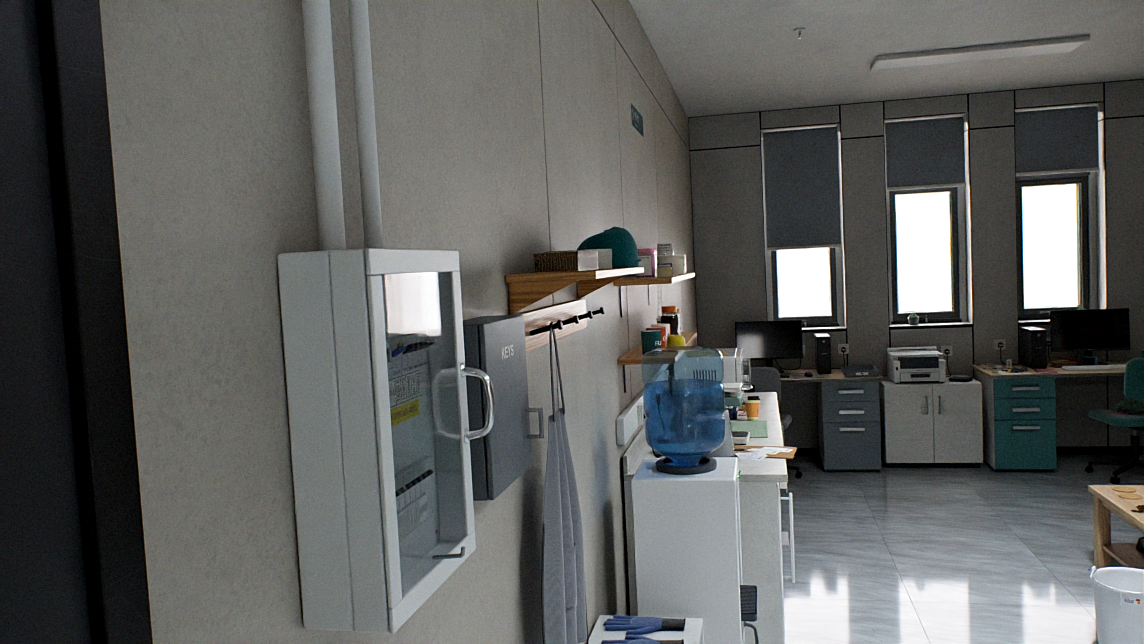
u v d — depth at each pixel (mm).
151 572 783
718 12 4325
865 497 6068
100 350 719
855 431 6711
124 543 738
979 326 7071
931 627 3931
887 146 7189
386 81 1326
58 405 689
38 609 663
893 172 7192
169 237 823
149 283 794
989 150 6961
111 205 737
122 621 732
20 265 658
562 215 2494
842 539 5202
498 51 1920
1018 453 6481
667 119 5656
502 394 1557
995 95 6922
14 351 650
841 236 7421
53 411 684
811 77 6023
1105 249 6848
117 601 727
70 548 696
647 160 4520
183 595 825
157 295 804
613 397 3232
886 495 6092
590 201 2923
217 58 908
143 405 781
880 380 6624
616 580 3155
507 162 1959
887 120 7170
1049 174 7056
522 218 2067
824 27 4713
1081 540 4975
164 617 798
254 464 947
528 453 1714
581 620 2155
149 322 792
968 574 4545
